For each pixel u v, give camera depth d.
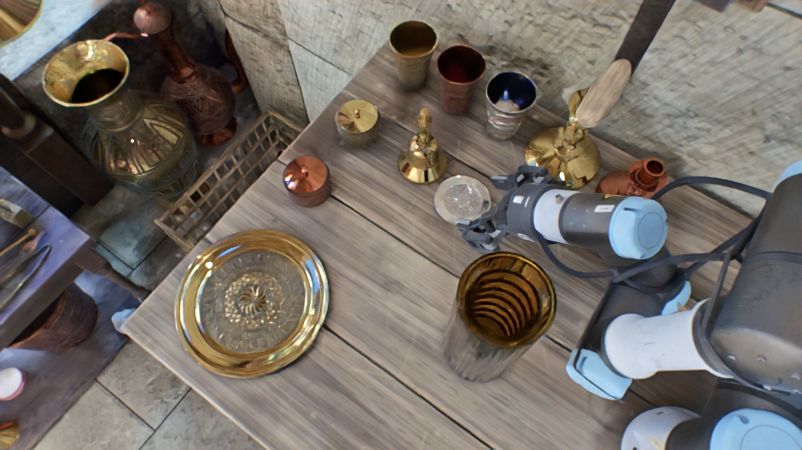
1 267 1.054
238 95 1.984
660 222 0.547
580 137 0.790
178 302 0.768
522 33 0.844
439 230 0.821
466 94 0.847
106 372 1.579
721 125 0.757
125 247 1.739
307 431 0.705
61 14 1.506
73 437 1.507
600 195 0.587
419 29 0.875
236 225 0.825
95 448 1.495
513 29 0.849
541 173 0.725
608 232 0.550
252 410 0.715
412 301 0.776
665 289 0.570
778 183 0.436
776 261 0.379
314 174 0.807
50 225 1.090
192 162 1.586
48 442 1.502
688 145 0.820
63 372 1.422
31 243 1.072
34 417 1.377
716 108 0.741
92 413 1.533
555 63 0.851
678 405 0.717
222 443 1.499
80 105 1.232
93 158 1.440
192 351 0.740
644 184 0.769
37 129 1.499
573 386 0.727
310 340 0.745
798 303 0.355
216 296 0.777
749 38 0.642
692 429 0.577
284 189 0.851
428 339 0.753
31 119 1.471
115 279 1.260
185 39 1.833
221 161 1.526
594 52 0.789
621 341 0.524
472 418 0.711
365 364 0.739
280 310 0.769
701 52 0.689
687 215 0.830
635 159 0.871
